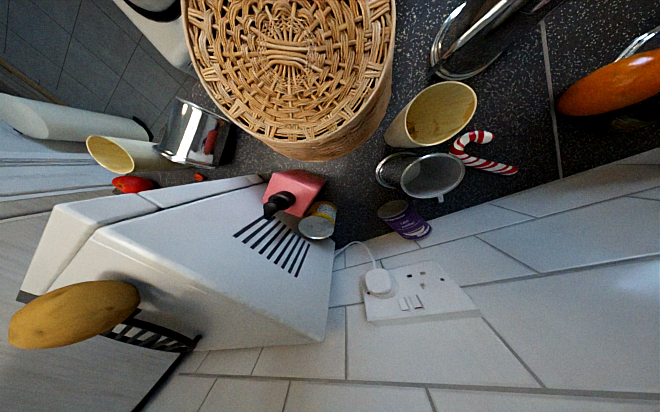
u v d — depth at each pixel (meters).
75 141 0.980
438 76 0.211
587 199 0.221
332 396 0.167
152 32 0.273
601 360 0.112
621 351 0.111
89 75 0.990
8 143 0.771
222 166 0.298
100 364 0.269
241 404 0.206
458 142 0.245
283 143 0.185
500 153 0.261
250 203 0.241
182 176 0.357
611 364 0.109
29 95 1.101
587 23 0.177
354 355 0.192
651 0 0.165
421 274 0.223
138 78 0.970
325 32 0.130
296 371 0.208
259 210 0.248
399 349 0.175
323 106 0.162
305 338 0.182
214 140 0.248
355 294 0.274
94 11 0.818
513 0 0.115
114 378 0.271
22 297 0.219
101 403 0.251
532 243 0.205
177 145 0.228
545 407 0.107
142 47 0.881
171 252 0.125
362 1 0.118
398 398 0.143
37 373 0.229
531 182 0.282
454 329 0.167
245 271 0.164
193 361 0.328
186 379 0.293
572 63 0.196
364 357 0.185
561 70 0.200
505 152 0.260
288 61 0.141
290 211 0.232
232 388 0.232
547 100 0.218
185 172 0.350
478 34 0.151
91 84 1.018
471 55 0.172
